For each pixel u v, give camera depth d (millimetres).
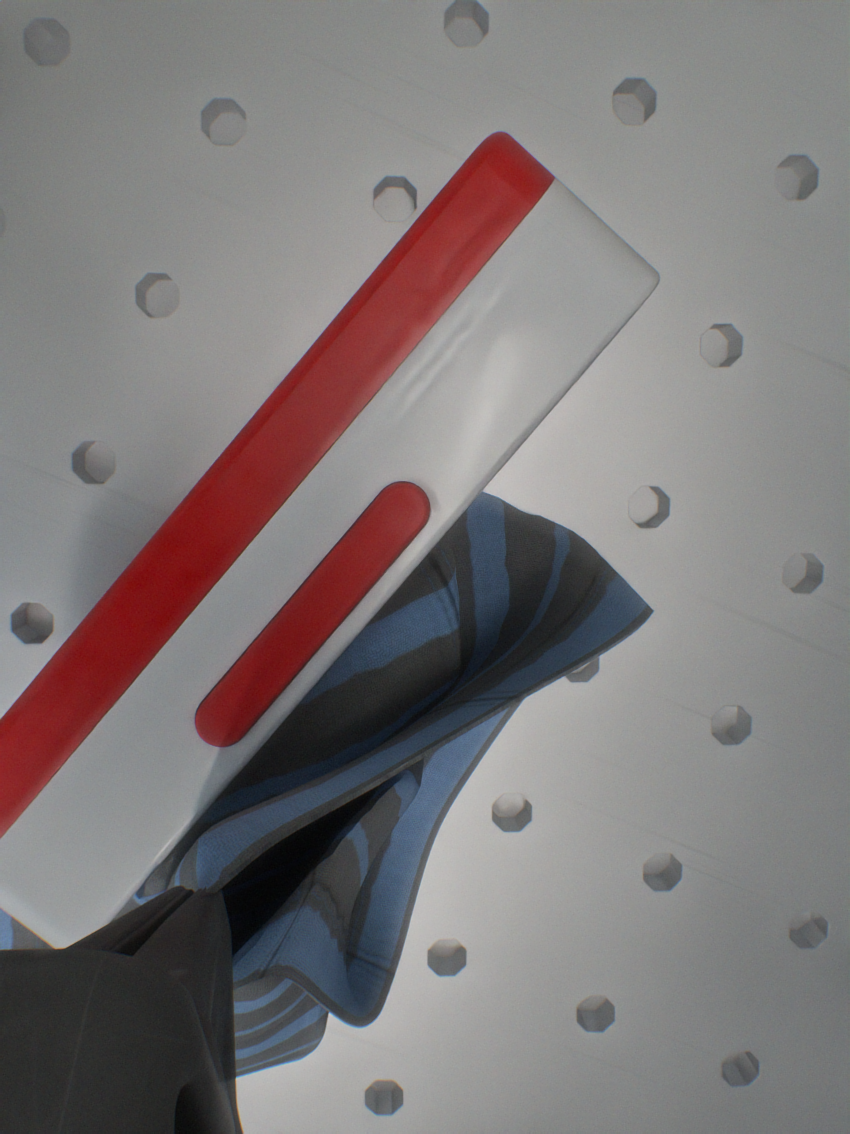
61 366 271
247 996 176
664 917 299
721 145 270
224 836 148
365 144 266
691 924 299
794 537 285
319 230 269
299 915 171
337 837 189
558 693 288
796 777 295
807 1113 309
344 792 162
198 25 260
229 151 265
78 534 277
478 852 294
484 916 296
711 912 299
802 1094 308
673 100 268
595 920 298
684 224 272
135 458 275
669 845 296
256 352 272
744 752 293
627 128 268
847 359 279
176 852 225
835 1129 310
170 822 187
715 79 267
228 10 260
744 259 274
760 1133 310
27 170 264
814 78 268
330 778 175
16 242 266
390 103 265
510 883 295
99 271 268
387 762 174
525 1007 301
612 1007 306
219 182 266
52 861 187
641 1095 306
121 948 112
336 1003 216
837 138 271
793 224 273
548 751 290
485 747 288
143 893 234
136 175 265
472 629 277
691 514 283
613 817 294
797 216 273
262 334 272
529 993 300
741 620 288
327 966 206
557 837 294
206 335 271
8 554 277
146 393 272
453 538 277
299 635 181
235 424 274
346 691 236
